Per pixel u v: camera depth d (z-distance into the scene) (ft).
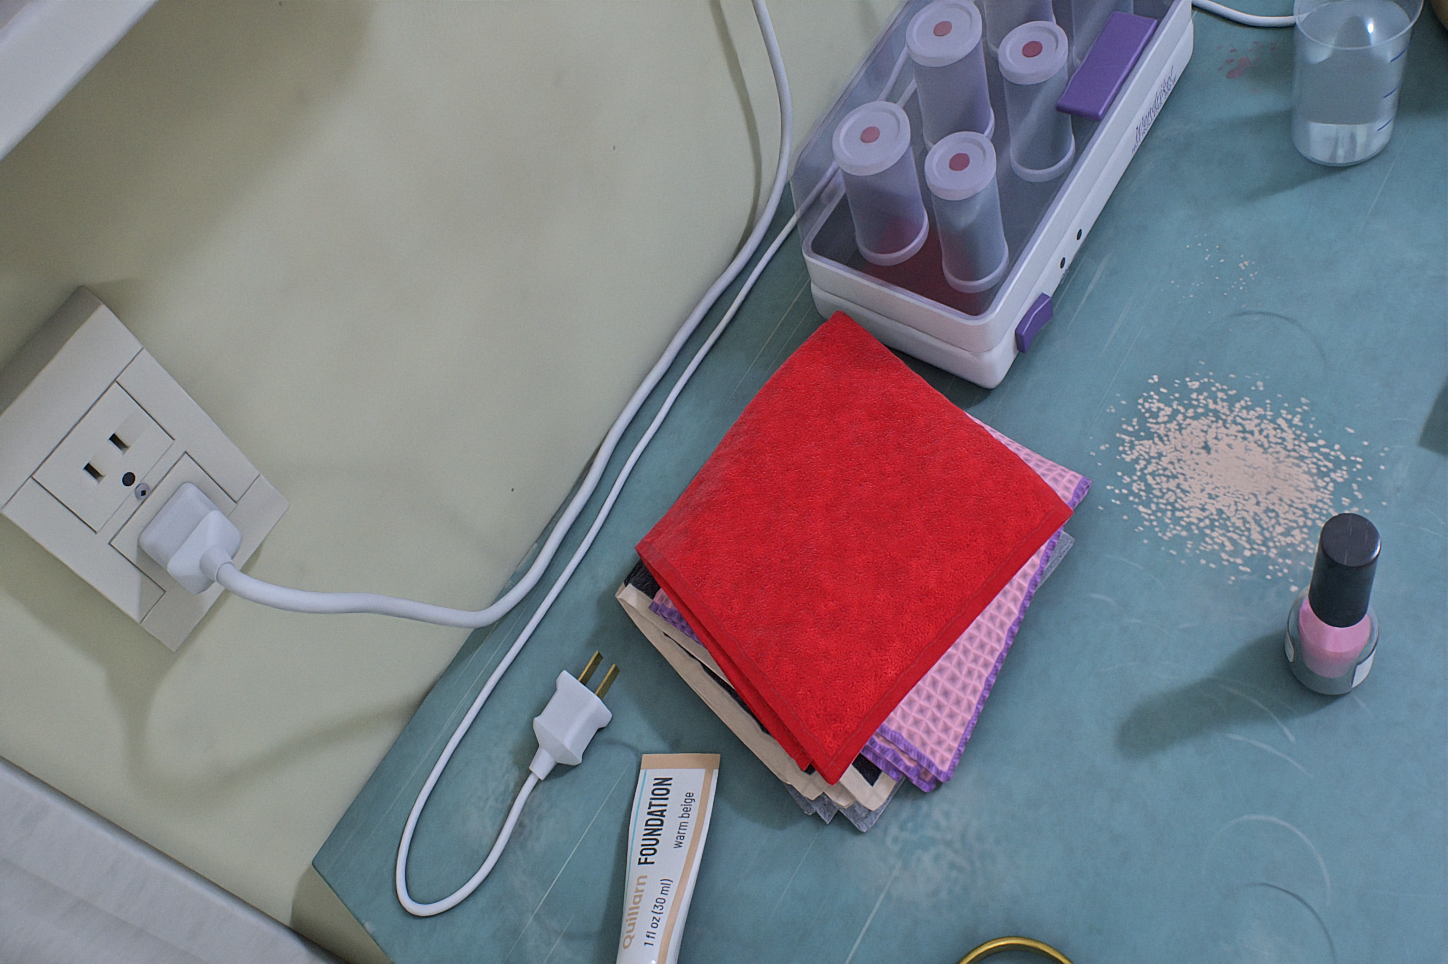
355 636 1.856
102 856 1.554
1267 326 1.762
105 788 1.588
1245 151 1.950
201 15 1.374
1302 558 1.560
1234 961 1.344
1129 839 1.452
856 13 2.403
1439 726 1.397
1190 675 1.531
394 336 1.736
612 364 2.141
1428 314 1.681
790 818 1.619
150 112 1.363
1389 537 1.534
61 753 1.522
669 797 1.676
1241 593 1.564
